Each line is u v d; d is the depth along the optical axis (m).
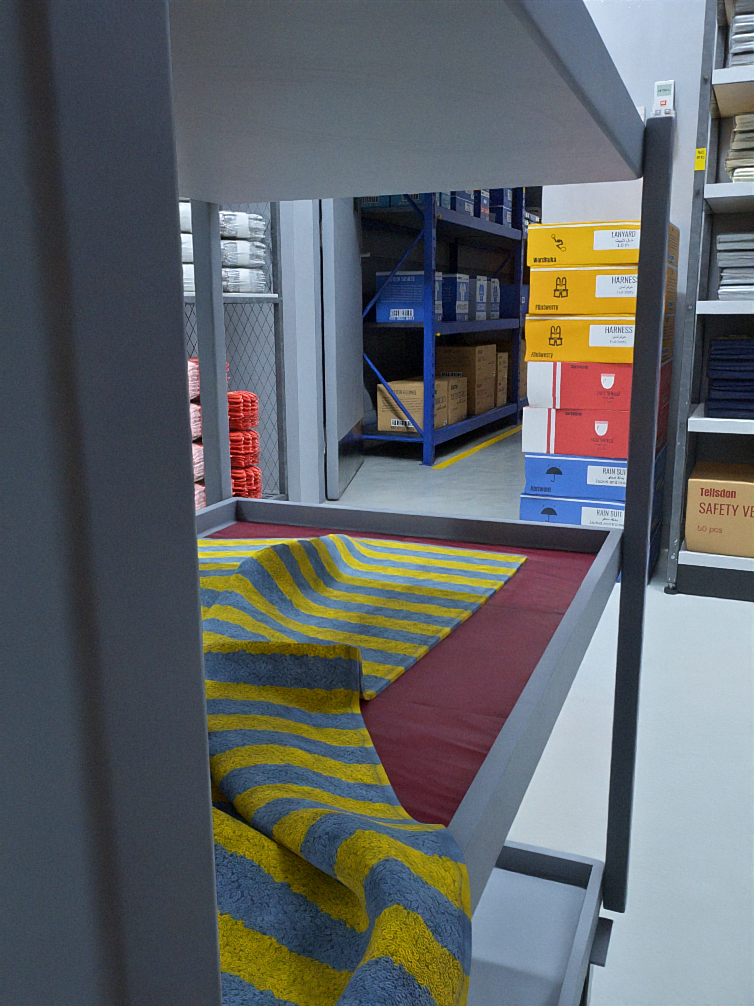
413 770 0.465
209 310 0.971
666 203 0.777
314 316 3.332
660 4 2.524
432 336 4.253
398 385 4.448
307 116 0.524
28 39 0.080
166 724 0.106
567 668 0.583
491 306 5.506
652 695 1.765
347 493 3.728
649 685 1.812
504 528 0.906
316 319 3.348
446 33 0.368
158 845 0.107
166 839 0.108
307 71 0.425
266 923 0.337
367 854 0.324
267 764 0.430
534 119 0.538
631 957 1.054
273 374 3.289
